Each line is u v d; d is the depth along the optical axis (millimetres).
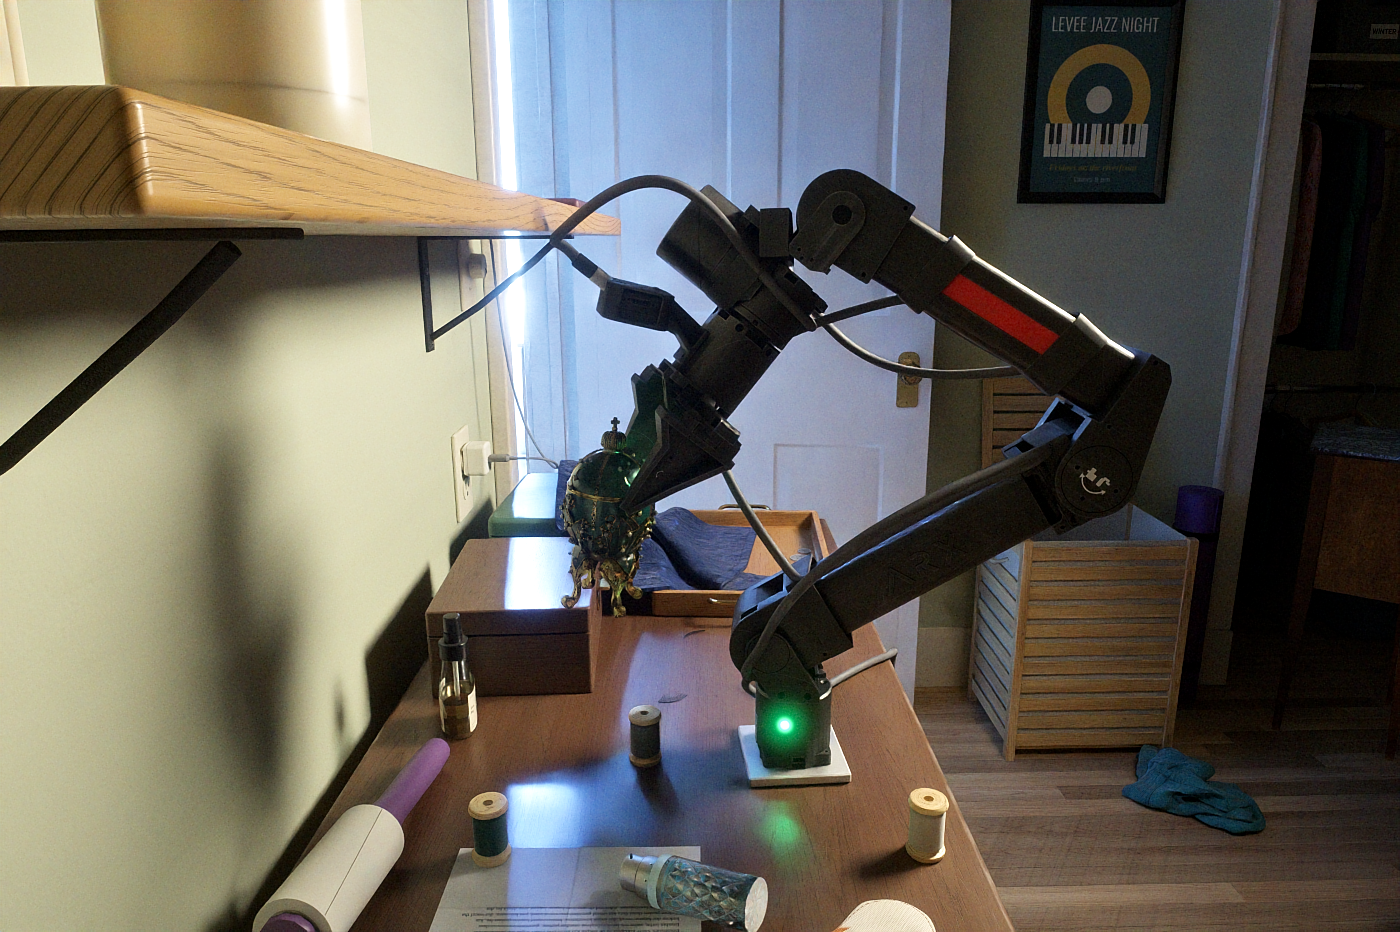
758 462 2337
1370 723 2422
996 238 2360
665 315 619
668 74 2129
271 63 255
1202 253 2375
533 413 2375
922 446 2302
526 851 629
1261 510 2890
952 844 635
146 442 499
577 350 2296
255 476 625
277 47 256
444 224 346
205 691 558
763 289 630
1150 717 2243
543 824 659
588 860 620
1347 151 2520
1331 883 1820
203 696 555
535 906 577
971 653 2538
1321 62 2643
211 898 561
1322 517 2236
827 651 682
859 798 688
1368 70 2763
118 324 475
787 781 702
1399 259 3003
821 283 2223
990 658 2383
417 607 989
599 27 2112
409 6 970
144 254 498
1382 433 2358
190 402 544
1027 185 2316
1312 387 2896
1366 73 2814
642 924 561
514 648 834
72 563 438
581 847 633
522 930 556
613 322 2274
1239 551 2556
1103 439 617
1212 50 2256
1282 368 3199
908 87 2104
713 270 631
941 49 2080
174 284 527
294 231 304
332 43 269
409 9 970
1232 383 2431
